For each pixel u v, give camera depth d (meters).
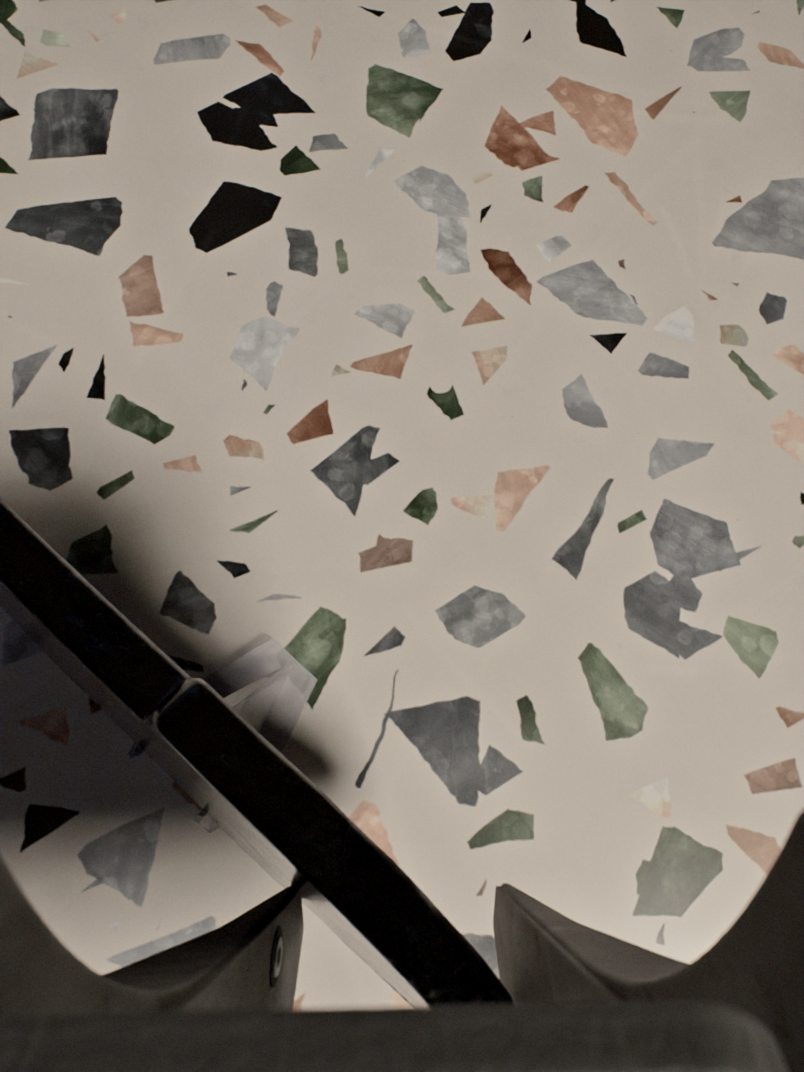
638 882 0.190
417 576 0.206
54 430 0.209
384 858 0.104
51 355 0.214
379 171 0.239
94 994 0.054
